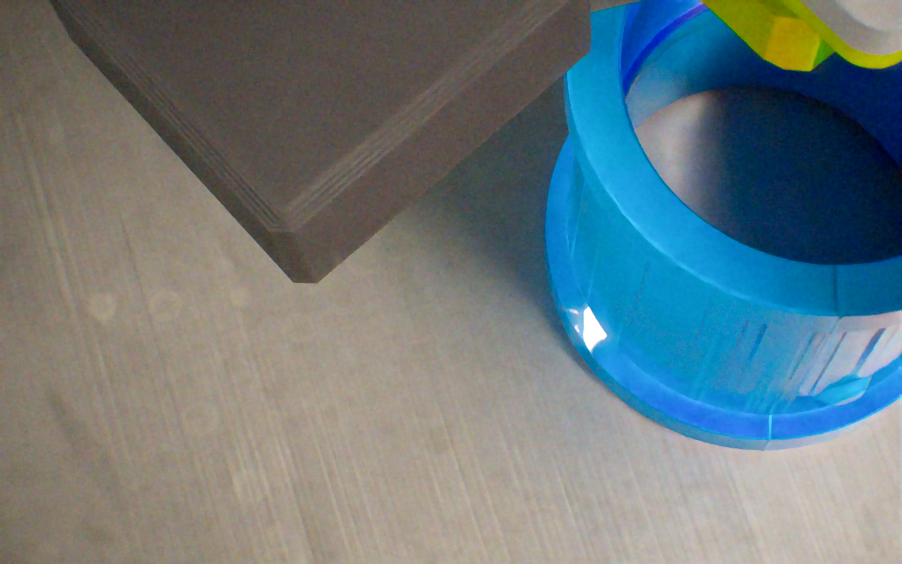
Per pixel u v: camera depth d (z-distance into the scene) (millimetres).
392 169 195
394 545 395
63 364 404
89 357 405
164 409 402
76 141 417
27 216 413
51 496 397
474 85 194
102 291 408
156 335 406
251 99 193
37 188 414
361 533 395
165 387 403
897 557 394
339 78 193
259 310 407
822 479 398
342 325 406
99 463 399
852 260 410
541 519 396
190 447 400
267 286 409
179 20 196
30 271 409
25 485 398
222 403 402
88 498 397
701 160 416
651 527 396
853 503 397
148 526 395
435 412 402
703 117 419
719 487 398
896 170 416
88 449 400
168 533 395
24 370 404
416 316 407
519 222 412
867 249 411
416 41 194
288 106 193
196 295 408
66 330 406
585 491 397
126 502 397
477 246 411
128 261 410
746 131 418
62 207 413
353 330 406
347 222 197
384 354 405
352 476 398
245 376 404
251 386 403
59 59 422
